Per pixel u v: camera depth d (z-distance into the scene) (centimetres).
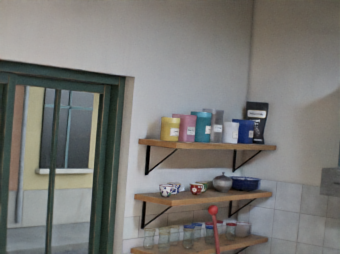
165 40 293.5
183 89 306.2
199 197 289.1
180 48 302.3
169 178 302.7
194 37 310.0
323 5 323.0
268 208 338.0
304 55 329.2
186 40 305.4
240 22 340.1
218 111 306.9
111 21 265.7
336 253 312.5
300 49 330.8
